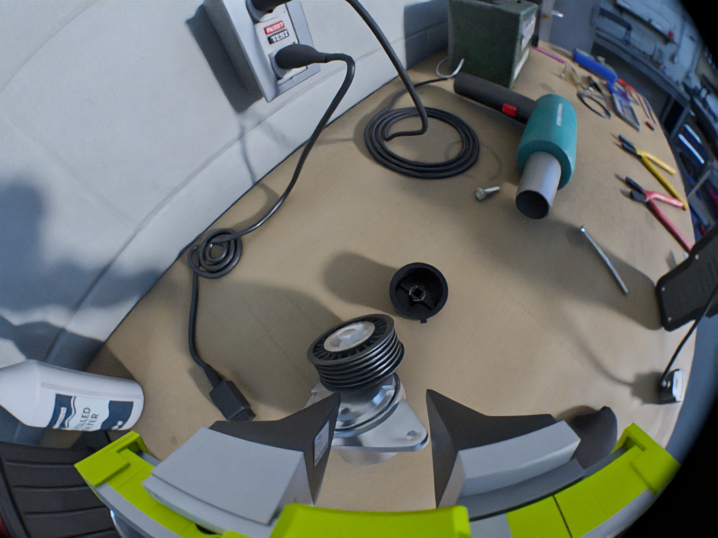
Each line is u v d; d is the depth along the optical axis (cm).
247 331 20.3
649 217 11.2
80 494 6.9
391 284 17.1
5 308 11.2
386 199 23.7
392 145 27.4
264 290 22.0
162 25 12.8
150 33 12.6
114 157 16.6
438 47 40.6
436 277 16.7
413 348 16.3
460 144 25.0
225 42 16.2
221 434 6.0
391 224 22.2
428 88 32.5
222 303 22.4
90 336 21.8
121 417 14.9
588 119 21.3
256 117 25.1
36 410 7.1
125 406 15.6
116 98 14.0
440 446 5.8
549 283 14.8
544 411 9.9
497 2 18.0
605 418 5.5
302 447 5.7
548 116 16.0
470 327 15.7
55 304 16.7
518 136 23.4
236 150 25.7
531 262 16.3
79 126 12.7
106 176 16.8
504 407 11.5
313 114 30.4
